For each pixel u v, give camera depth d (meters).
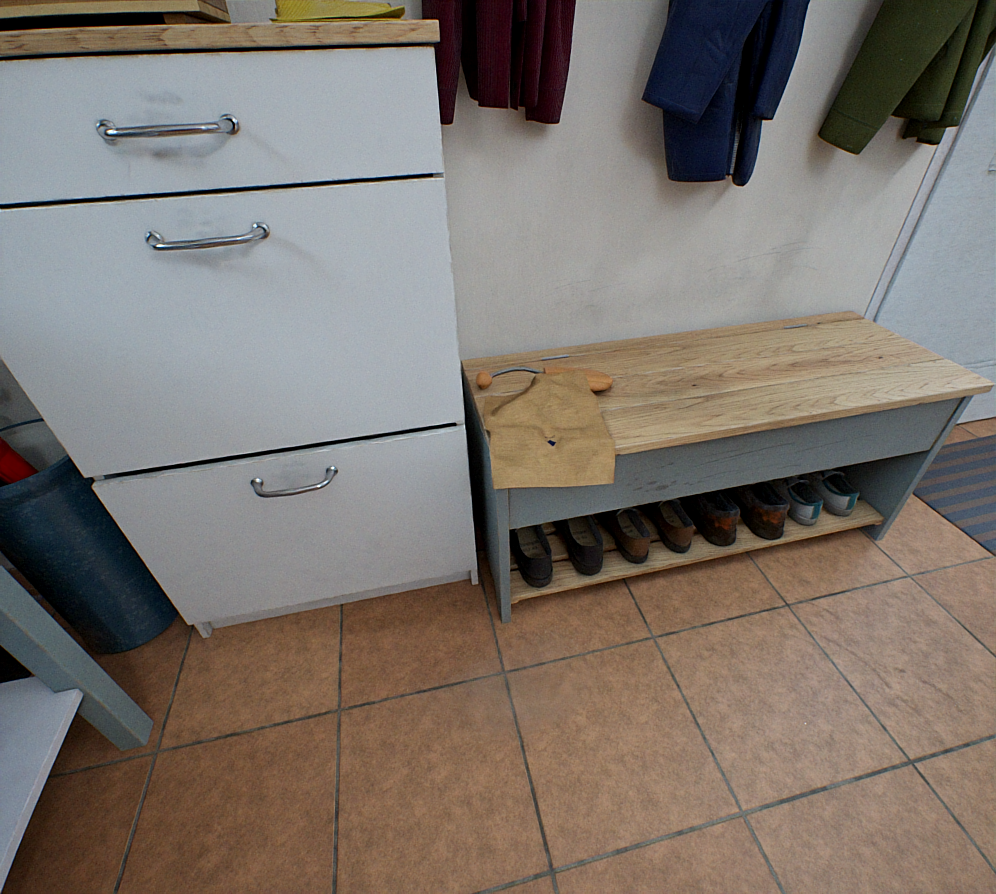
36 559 0.899
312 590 1.069
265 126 0.589
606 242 1.042
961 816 0.815
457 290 1.033
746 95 0.854
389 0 0.748
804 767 0.878
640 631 1.096
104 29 0.509
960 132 1.056
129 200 0.605
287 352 0.754
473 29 0.753
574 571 1.137
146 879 0.782
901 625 1.088
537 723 0.950
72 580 0.946
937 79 0.867
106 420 0.754
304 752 0.920
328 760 0.909
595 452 0.842
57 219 0.597
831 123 0.954
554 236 1.011
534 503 0.923
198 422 0.788
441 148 0.642
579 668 1.034
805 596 1.153
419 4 0.758
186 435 0.797
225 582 1.001
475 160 0.899
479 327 1.092
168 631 1.126
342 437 0.863
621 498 0.968
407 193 0.664
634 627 1.104
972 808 0.823
